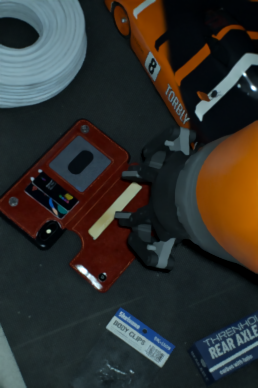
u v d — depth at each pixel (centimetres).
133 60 108.5
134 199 99.6
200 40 99.2
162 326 94.7
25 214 96.0
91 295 94.7
